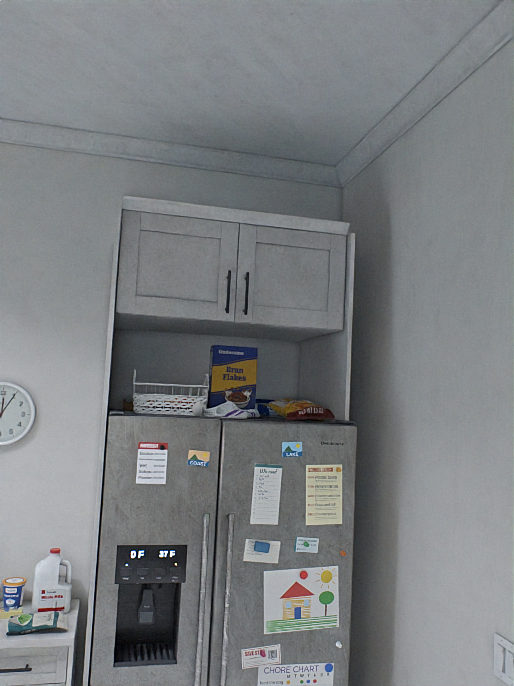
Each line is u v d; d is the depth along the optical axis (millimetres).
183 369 2930
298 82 2323
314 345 2855
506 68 1865
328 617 2189
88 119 2727
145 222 2339
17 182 2816
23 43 2149
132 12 1943
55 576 2532
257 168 3065
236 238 2419
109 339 2234
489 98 1942
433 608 2060
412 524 2238
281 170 3090
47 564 2553
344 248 2525
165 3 1891
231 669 2095
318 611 2182
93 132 2848
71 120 2746
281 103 2494
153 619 2134
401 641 2258
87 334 2837
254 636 2122
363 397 2750
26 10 1959
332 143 2856
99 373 2837
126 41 2106
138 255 2331
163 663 2047
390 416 2473
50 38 2110
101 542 2027
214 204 3030
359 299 2873
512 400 1729
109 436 2060
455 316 2050
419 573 2165
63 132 2827
